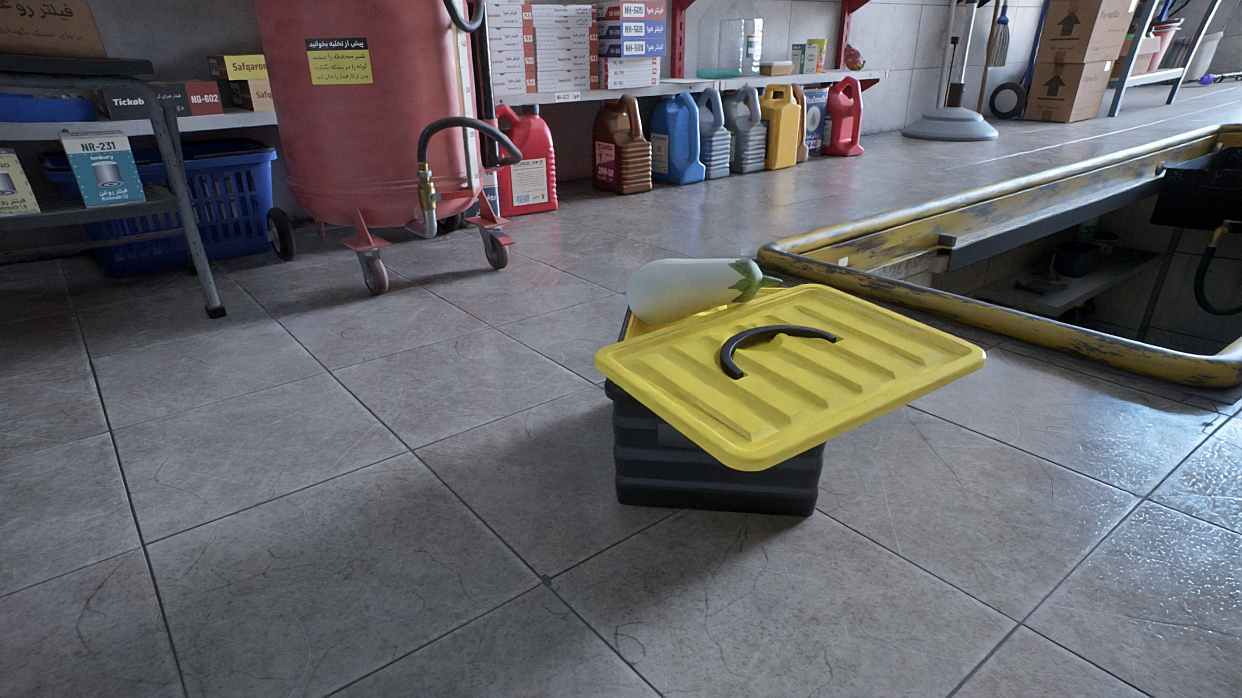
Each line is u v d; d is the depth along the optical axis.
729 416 0.607
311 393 1.004
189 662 0.568
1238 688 0.541
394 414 0.944
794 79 2.700
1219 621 0.596
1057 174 2.310
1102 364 1.043
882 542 0.690
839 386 0.654
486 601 0.626
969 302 1.184
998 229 2.076
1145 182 2.696
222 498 0.775
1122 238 3.423
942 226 1.928
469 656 0.570
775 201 2.126
